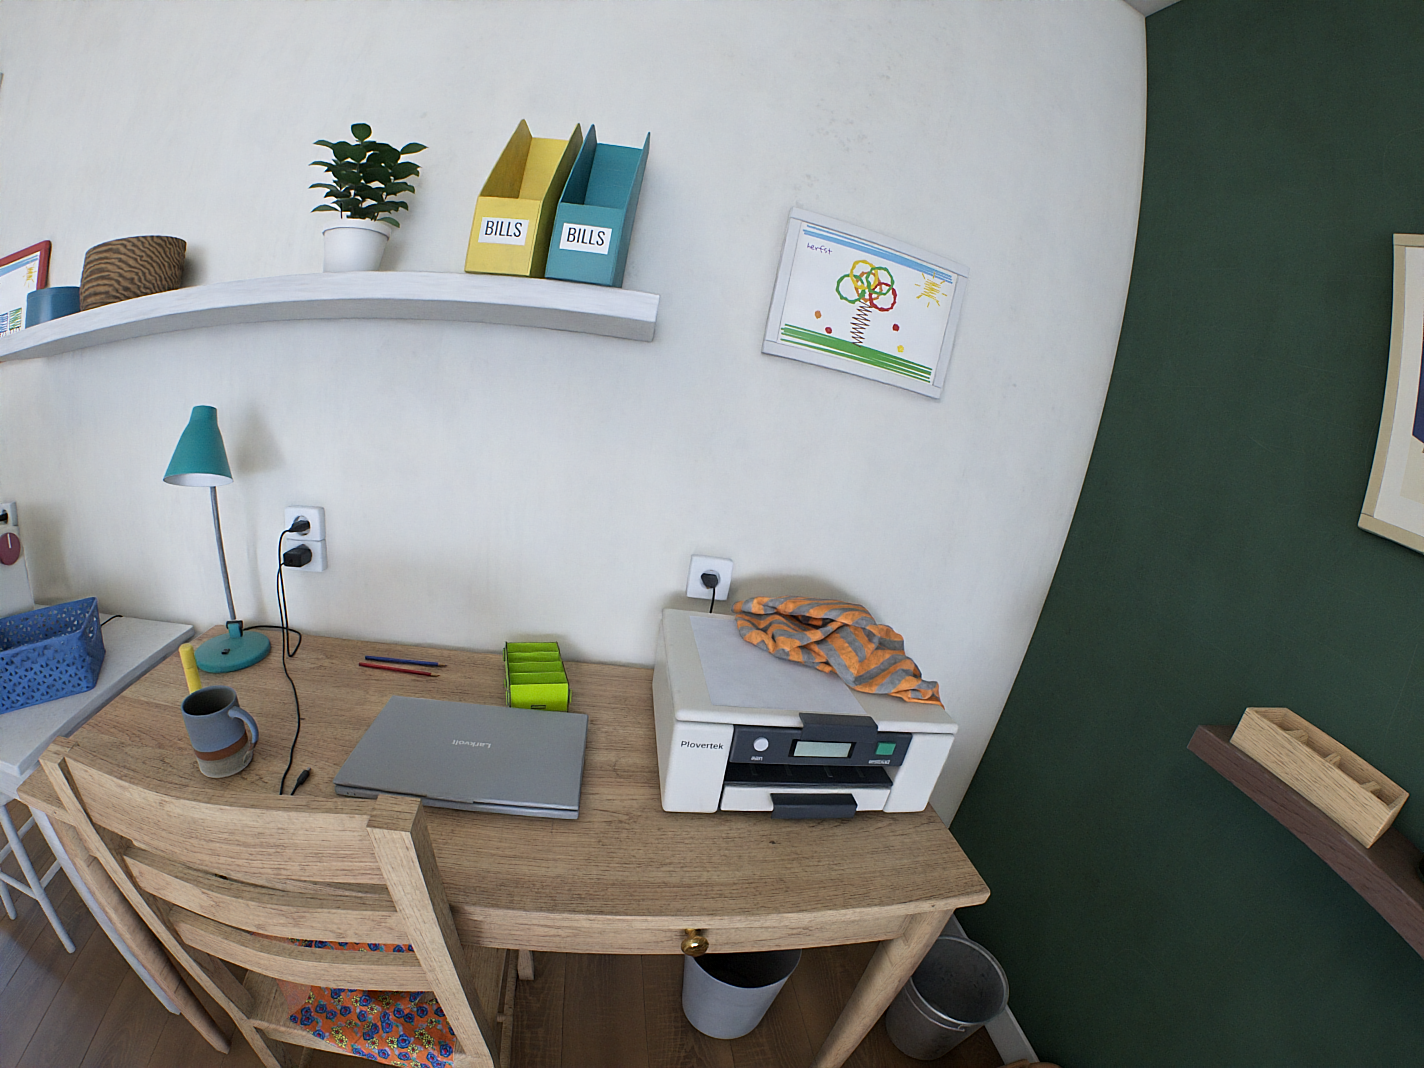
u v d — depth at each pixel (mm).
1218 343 710
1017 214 817
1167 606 864
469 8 486
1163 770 835
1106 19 582
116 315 417
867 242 797
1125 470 969
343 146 468
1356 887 334
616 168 674
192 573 807
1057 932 1011
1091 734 1025
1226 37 400
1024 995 1055
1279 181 469
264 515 807
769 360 885
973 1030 958
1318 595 562
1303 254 482
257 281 488
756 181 743
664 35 590
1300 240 477
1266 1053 471
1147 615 910
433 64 532
